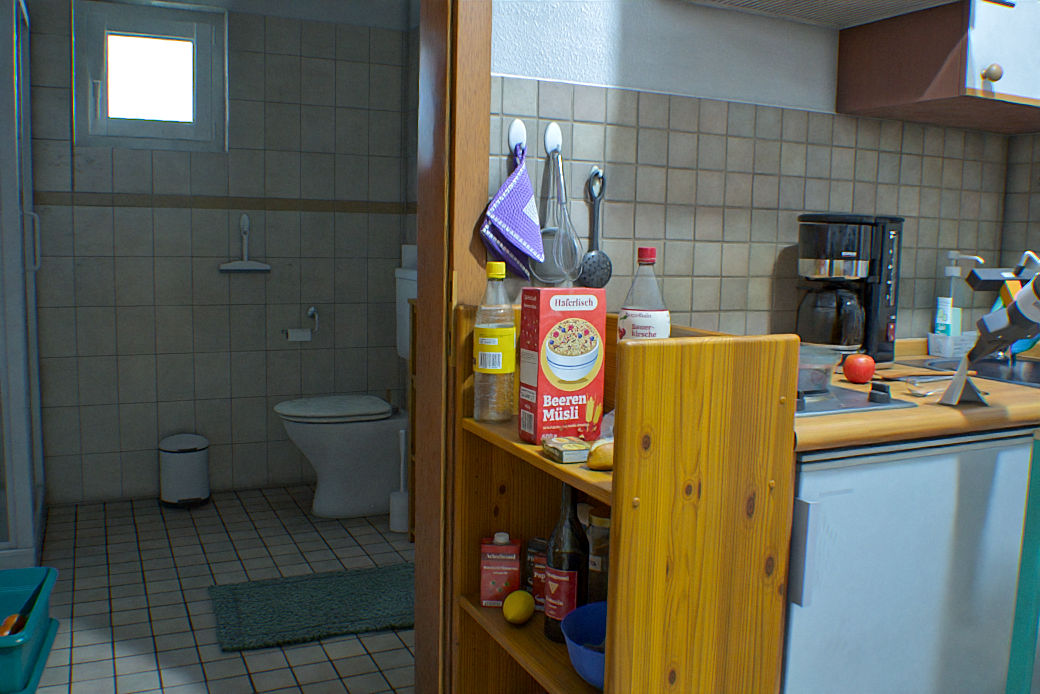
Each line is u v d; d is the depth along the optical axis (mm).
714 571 1273
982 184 2303
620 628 1214
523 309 1506
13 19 2695
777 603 1334
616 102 1808
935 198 2233
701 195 1923
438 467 1766
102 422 3674
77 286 3573
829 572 1411
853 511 1417
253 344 3904
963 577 1559
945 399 1540
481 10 1652
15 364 2815
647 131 1847
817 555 1395
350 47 3929
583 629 1459
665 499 1220
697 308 1953
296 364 3995
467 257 1699
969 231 2301
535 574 1664
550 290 1459
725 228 1961
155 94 3717
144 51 3678
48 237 3505
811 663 1419
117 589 2804
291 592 2802
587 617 1468
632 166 1841
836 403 1517
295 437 3503
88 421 3649
